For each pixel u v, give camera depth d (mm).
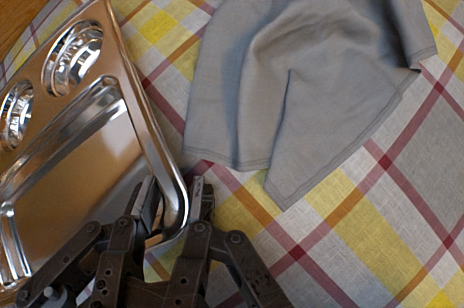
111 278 71
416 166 134
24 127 212
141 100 141
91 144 184
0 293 154
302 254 140
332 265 135
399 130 141
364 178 141
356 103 149
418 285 118
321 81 156
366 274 129
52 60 187
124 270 77
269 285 78
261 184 153
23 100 210
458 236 117
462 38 138
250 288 77
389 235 130
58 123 167
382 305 121
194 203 116
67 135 184
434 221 124
